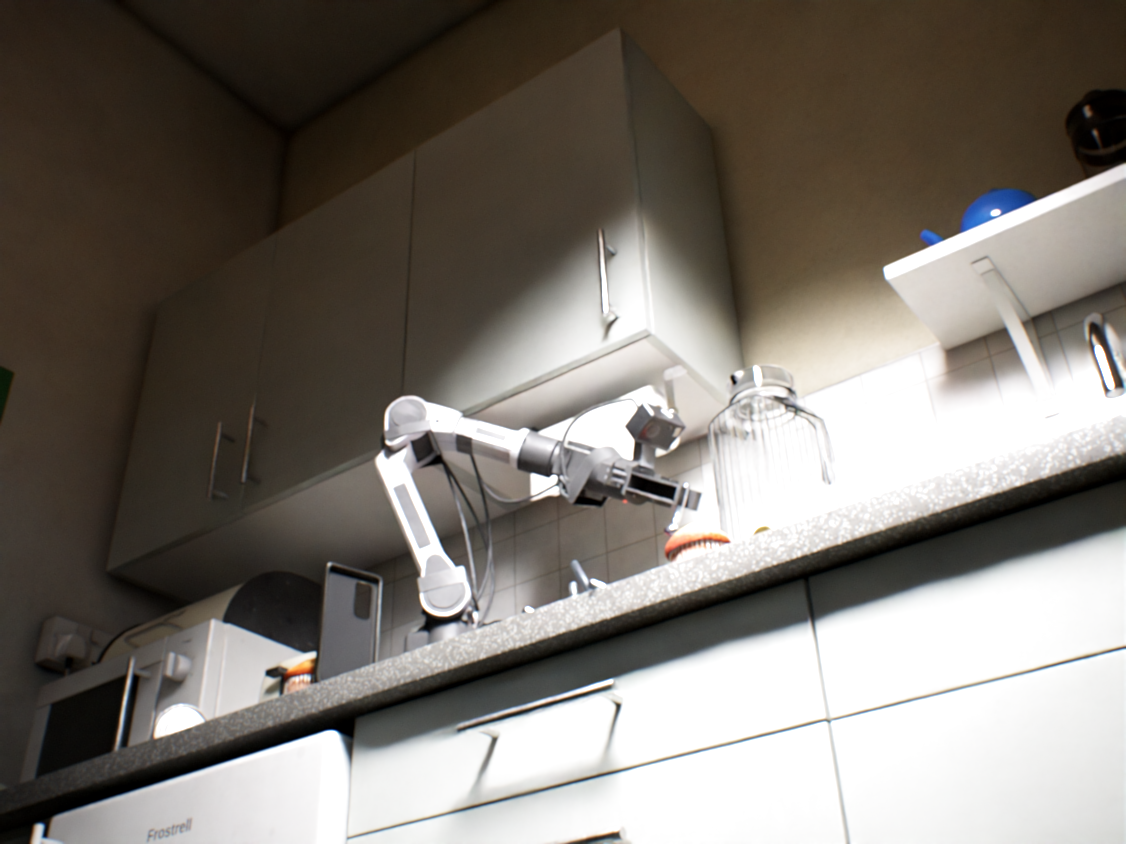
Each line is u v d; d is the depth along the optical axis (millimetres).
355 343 2280
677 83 2572
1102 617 990
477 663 1339
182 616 2153
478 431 1726
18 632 2283
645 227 1972
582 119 2166
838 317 2034
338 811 1393
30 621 2311
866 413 1903
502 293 2080
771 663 1153
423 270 2253
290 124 3521
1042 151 1937
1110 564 1005
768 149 2316
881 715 1065
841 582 1147
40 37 2887
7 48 2790
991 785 983
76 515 2482
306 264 2518
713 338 2038
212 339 2614
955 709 1028
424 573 1579
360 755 1425
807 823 1061
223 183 3238
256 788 1462
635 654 1253
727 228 2287
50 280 2647
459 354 2076
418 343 2160
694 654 1209
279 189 3427
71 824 1652
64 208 2754
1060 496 1062
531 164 2198
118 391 2689
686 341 1938
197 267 3039
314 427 2237
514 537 2245
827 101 2279
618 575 2057
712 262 2168
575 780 1229
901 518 1100
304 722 1479
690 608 1235
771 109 2361
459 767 1326
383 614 2366
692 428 2069
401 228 2362
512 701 1323
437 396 2060
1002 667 1020
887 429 1867
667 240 2030
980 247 1667
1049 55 2015
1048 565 1035
